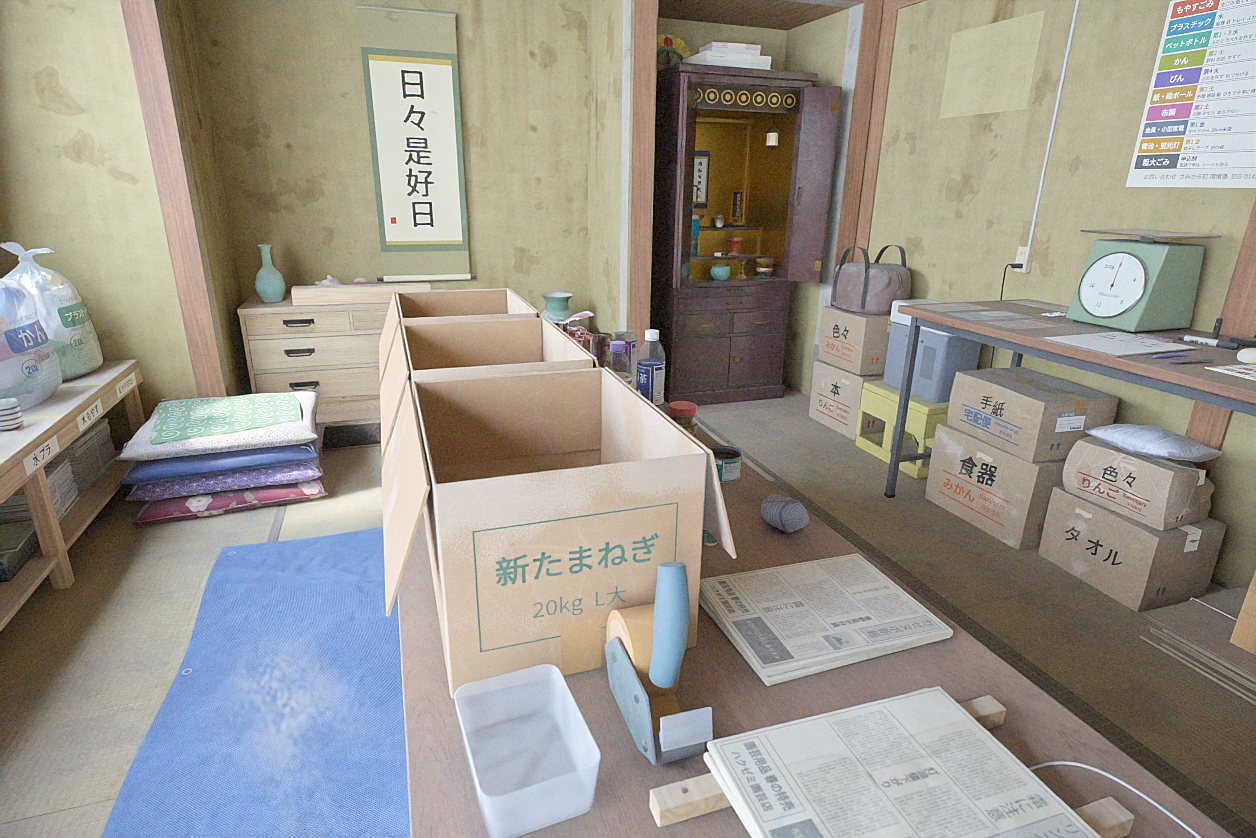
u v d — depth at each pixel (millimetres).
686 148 3046
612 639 767
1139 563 1900
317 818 1258
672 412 1510
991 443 2308
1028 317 2215
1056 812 595
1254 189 1912
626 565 789
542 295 3500
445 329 1471
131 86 2382
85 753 1394
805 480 2749
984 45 2696
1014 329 2025
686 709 760
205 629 1778
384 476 1013
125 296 2567
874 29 3191
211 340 2695
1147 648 1772
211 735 1439
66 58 2303
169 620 1815
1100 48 2274
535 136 3473
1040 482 2163
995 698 784
